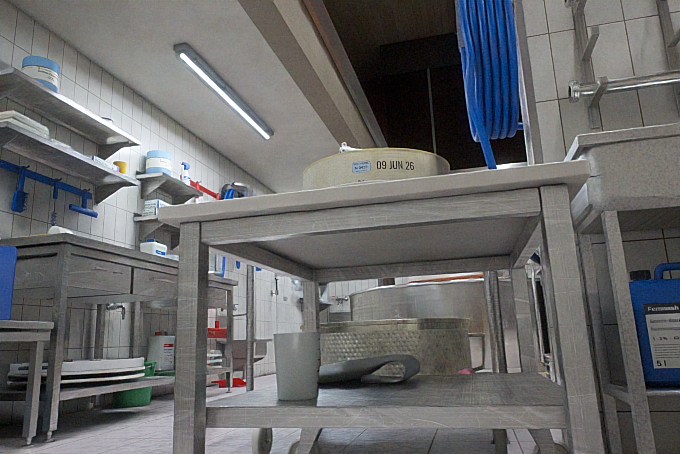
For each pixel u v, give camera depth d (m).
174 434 0.841
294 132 4.947
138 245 3.913
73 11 3.060
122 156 3.823
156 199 4.200
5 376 2.709
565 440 1.578
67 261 2.322
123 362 2.630
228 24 3.241
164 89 4.026
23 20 3.038
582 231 1.488
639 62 1.664
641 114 1.629
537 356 4.906
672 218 1.358
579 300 0.730
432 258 1.460
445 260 1.486
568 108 1.691
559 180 0.757
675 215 1.323
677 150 1.229
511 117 1.728
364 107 5.593
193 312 0.877
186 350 0.867
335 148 5.399
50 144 2.805
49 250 2.339
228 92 4.021
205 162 5.075
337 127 4.846
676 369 1.228
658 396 1.459
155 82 3.915
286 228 0.872
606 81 1.521
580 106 1.682
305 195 0.838
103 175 3.395
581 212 1.374
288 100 4.289
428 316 5.026
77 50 3.458
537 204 0.777
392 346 1.629
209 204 0.879
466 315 4.922
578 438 0.695
